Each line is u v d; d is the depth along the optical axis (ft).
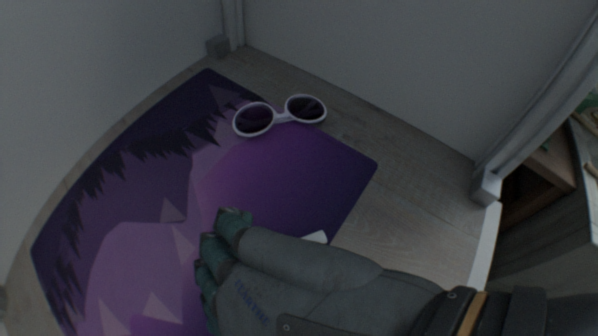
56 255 0.469
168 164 0.917
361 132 1.249
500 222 2.730
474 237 1.005
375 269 0.280
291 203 0.946
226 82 1.282
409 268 0.881
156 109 1.075
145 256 0.669
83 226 0.617
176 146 0.978
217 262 0.331
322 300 0.253
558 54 0.691
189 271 0.696
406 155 1.215
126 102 0.995
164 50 1.086
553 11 0.600
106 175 0.790
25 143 0.395
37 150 0.482
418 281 0.263
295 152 1.092
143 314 0.538
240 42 1.498
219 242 0.403
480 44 0.863
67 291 0.415
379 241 0.930
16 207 0.343
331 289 0.260
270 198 0.940
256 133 1.032
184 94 1.173
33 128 0.434
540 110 0.775
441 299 0.231
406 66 1.119
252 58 1.468
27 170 0.425
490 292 2.758
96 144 0.865
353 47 1.189
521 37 0.745
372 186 1.074
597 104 1.281
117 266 0.599
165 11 0.943
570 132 2.246
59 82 0.526
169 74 1.212
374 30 1.067
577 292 1.840
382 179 1.105
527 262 2.052
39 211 0.520
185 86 1.210
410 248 0.932
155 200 0.809
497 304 0.188
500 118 1.031
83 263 0.531
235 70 1.371
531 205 2.288
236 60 1.432
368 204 1.019
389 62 1.150
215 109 1.151
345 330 0.224
